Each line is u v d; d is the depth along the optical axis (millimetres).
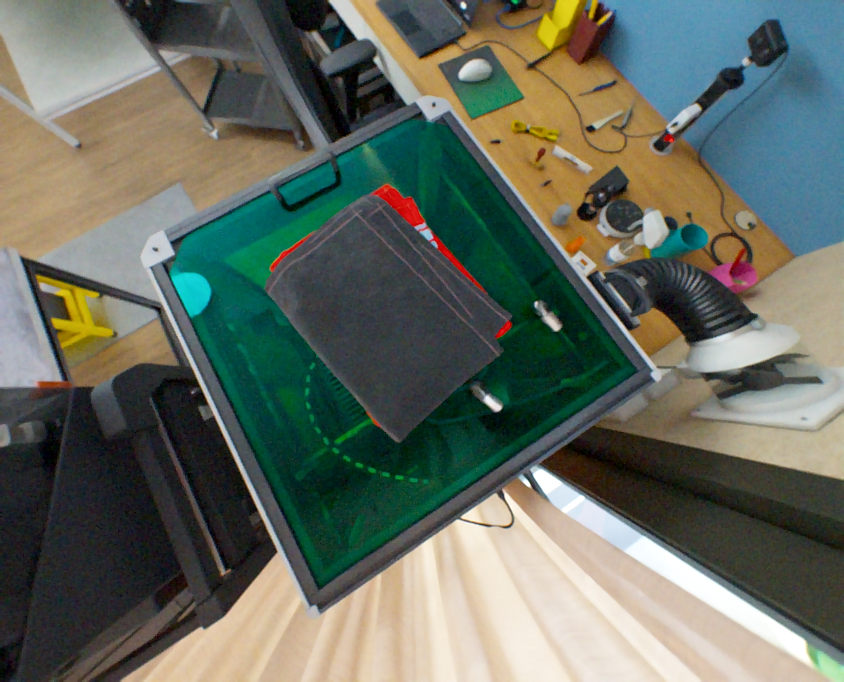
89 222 1707
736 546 268
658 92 884
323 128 729
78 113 1861
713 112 803
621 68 933
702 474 323
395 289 311
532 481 378
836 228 722
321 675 267
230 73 1744
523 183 859
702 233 725
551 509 296
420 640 296
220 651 419
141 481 331
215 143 1812
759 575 240
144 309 1596
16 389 781
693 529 305
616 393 312
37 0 1742
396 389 289
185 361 1328
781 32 601
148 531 309
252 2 491
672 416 470
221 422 308
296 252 324
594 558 225
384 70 1104
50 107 1598
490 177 365
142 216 1708
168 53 1666
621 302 348
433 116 384
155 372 378
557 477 555
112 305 1601
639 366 318
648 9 807
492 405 296
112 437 303
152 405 379
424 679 255
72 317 1434
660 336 767
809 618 203
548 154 878
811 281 625
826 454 277
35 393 309
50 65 1644
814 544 238
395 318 305
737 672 131
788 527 259
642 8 816
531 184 858
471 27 978
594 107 912
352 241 322
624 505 387
